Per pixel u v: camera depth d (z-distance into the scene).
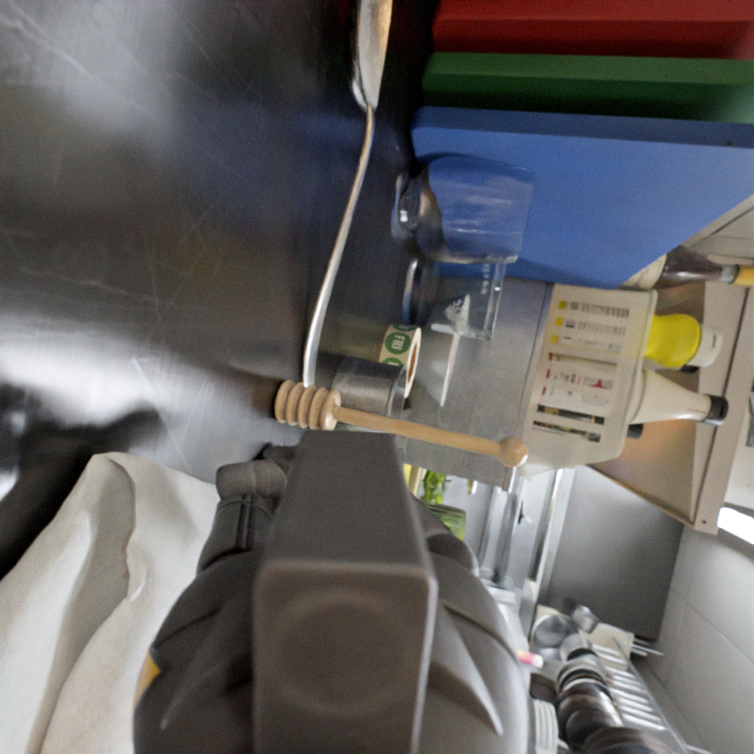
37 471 0.086
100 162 0.086
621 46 0.296
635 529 3.055
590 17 0.280
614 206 0.362
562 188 0.350
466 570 0.070
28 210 0.075
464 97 0.323
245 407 0.166
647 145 0.276
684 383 0.907
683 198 0.328
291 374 0.203
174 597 0.103
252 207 0.142
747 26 0.264
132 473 0.094
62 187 0.080
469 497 4.283
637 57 0.273
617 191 0.338
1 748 0.075
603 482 3.105
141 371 0.108
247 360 0.160
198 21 0.103
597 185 0.335
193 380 0.130
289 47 0.144
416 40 0.299
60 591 0.083
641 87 0.279
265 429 0.187
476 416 0.641
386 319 0.393
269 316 0.170
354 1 0.166
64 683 0.096
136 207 0.097
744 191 0.304
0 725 0.073
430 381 0.530
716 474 0.711
